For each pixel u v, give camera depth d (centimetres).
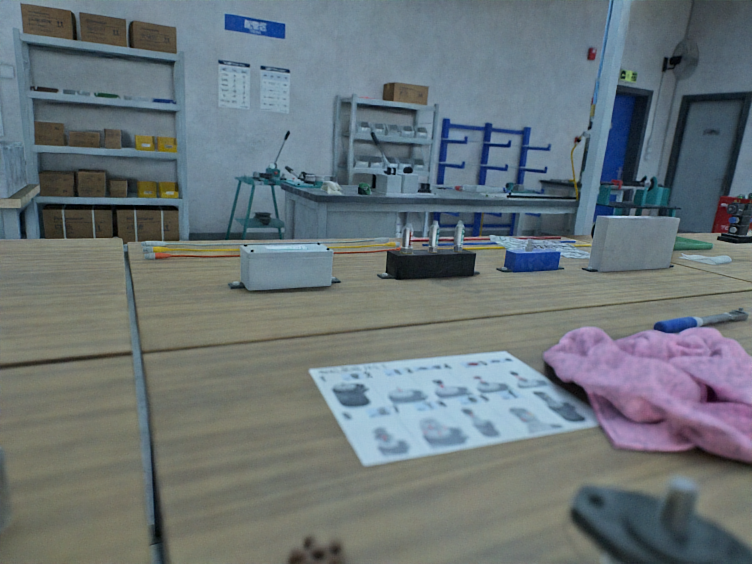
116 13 442.7
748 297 122.0
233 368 65.0
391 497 43.2
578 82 684.9
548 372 70.8
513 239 178.3
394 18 551.7
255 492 42.6
